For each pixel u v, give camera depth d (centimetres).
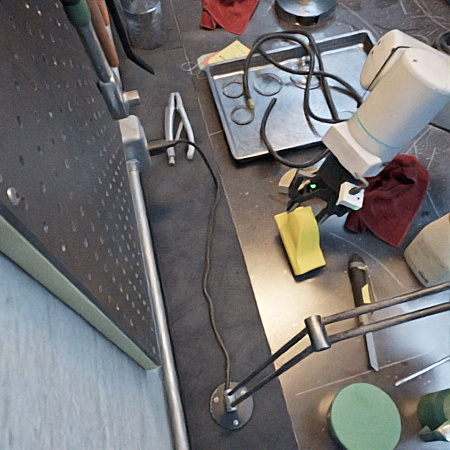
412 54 66.3
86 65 53.4
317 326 44.3
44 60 33.8
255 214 103.7
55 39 39.3
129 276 47.5
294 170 105.4
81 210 33.7
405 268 96.6
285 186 103.3
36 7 35.3
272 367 88.6
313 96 118.5
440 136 111.7
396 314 92.2
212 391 87.0
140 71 125.5
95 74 59.3
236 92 120.0
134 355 47.7
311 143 109.4
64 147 32.8
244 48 127.2
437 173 106.9
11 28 27.3
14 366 21.7
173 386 66.2
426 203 103.4
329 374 87.3
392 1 133.8
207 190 107.4
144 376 55.1
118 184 55.6
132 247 54.7
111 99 38.3
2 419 19.6
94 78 57.4
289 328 91.6
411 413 83.9
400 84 66.6
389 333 90.5
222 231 102.4
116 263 41.9
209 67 119.9
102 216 40.6
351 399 77.7
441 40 123.3
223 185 108.3
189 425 84.2
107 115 61.2
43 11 37.4
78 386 30.0
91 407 31.7
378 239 99.8
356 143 74.0
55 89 34.5
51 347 26.8
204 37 130.3
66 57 42.2
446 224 80.9
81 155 38.0
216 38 129.9
